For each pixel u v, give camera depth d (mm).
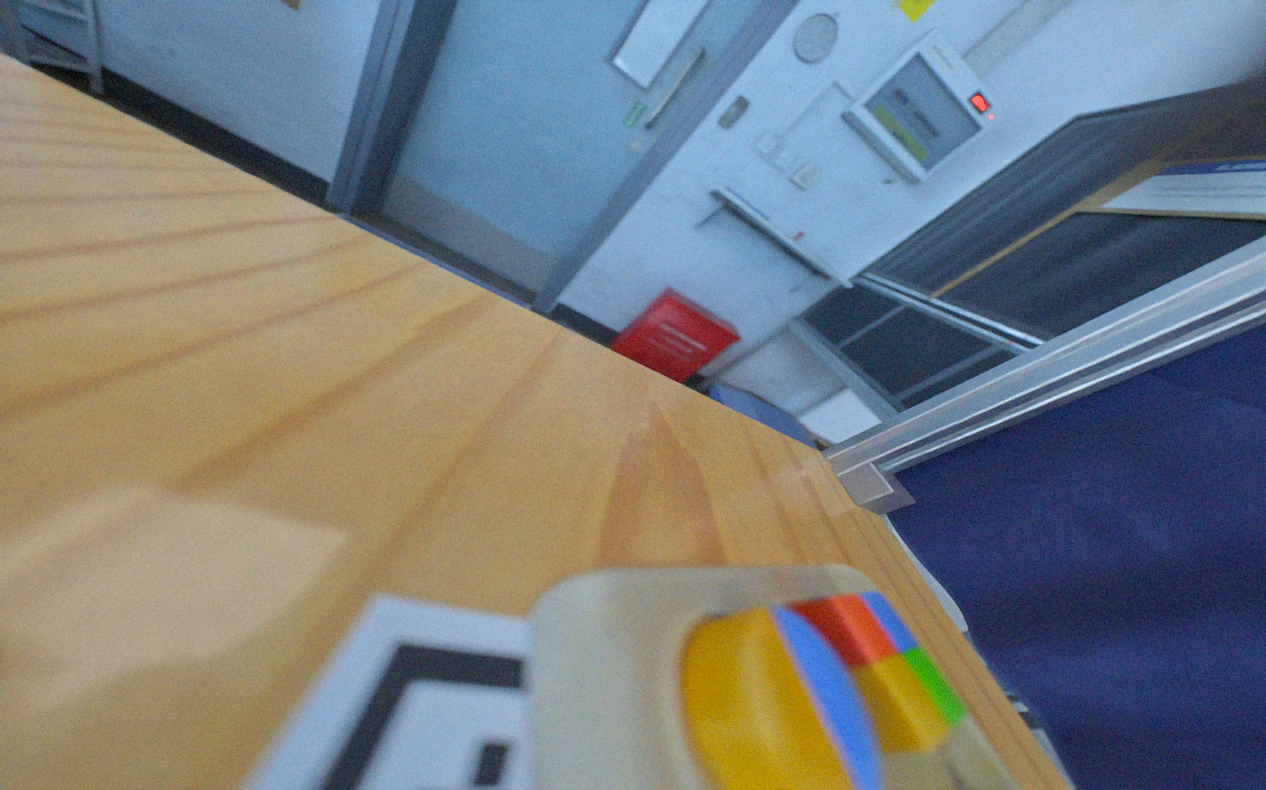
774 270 1747
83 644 66
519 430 169
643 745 85
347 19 1201
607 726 85
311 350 142
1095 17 1152
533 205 1737
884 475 325
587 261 1734
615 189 1680
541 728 86
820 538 242
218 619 77
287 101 1353
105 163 159
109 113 187
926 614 239
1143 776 174
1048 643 218
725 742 86
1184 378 258
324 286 174
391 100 1367
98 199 143
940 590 1893
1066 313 897
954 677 202
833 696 101
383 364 156
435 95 1464
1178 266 784
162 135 197
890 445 327
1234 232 749
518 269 1958
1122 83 1257
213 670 72
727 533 193
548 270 1957
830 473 350
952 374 1011
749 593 149
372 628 89
